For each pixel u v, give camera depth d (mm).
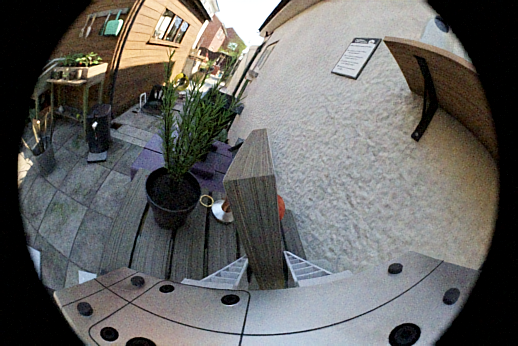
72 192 574
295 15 1327
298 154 580
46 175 357
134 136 1412
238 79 3846
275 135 804
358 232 285
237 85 3913
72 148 727
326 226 373
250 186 65
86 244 484
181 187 230
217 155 691
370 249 243
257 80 1704
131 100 1666
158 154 501
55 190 422
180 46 2250
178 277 186
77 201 586
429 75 101
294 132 647
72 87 626
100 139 893
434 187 150
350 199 333
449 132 119
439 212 130
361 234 277
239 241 299
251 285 236
